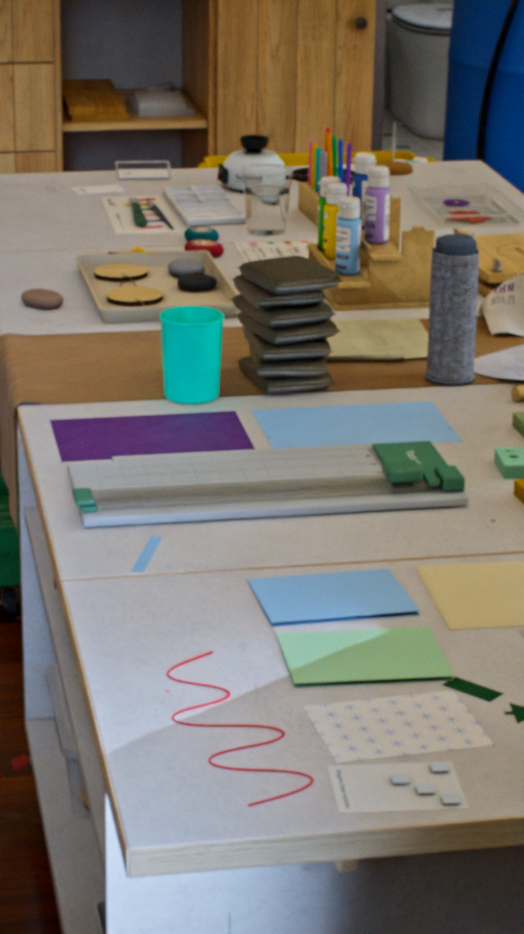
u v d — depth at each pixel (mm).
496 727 1792
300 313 2545
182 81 6268
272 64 5797
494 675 1883
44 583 2995
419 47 7821
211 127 5846
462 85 5888
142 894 2242
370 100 5880
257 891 2266
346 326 2827
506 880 2318
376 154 4157
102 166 6324
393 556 2126
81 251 3178
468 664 1903
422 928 2320
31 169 5777
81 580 2062
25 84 5695
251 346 2627
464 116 5902
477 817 1654
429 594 2042
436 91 7911
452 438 2445
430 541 2163
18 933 3044
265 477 2290
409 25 7813
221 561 2109
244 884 2260
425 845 1649
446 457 2389
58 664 2773
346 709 1818
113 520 2182
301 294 2545
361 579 2068
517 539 2171
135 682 1861
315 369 2563
